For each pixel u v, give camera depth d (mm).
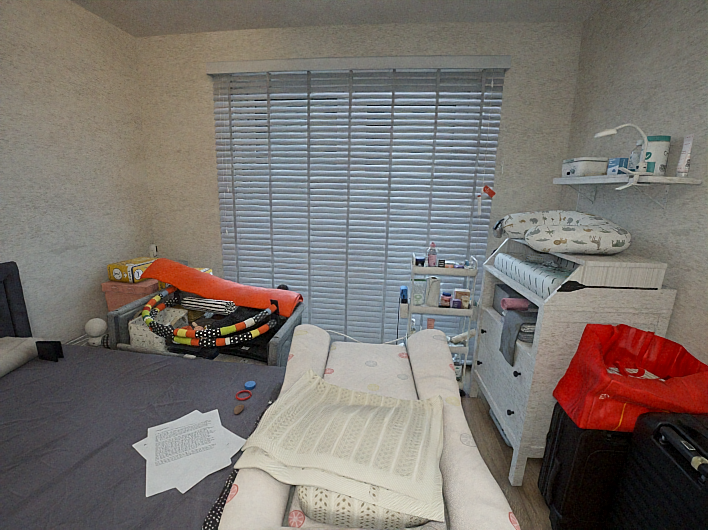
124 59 2272
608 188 1722
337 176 2336
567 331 1317
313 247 2473
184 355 1546
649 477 948
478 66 2032
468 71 2143
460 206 2298
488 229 2293
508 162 2232
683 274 1233
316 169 2344
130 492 817
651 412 1008
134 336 1620
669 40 1317
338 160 2325
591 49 1900
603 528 1137
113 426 1046
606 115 1752
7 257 1615
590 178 1565
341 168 2327
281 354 1593
